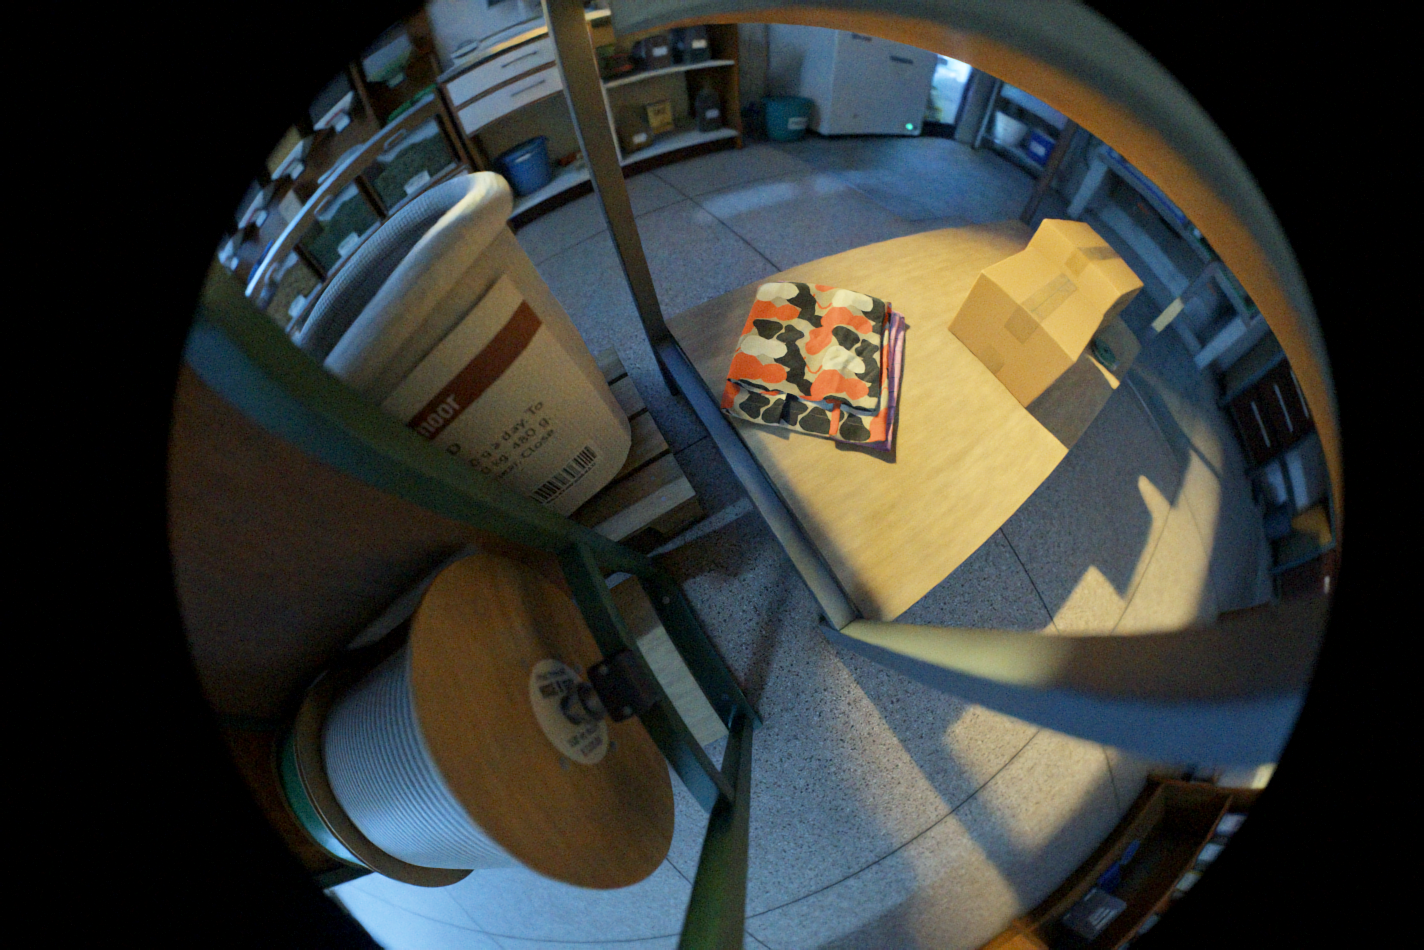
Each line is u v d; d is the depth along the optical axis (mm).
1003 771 504
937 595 640
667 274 920
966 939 290
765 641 620
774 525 500
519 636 265
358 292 197
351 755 114
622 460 519
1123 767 434
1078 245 474
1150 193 615
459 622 199
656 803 270
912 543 474
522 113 815
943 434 528
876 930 363
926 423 534
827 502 494
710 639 622
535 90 549
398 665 179
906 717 566
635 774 281
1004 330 488
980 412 542
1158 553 636
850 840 478
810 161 1208
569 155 1084
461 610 208
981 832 452
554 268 965
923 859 443
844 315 556
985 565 655
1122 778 419
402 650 201
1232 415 866
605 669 260
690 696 528
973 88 1041
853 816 499
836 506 492
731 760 376
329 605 159
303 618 133
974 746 533
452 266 151
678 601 632
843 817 499
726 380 558
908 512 488
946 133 1488
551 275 953
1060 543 663
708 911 114
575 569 328
